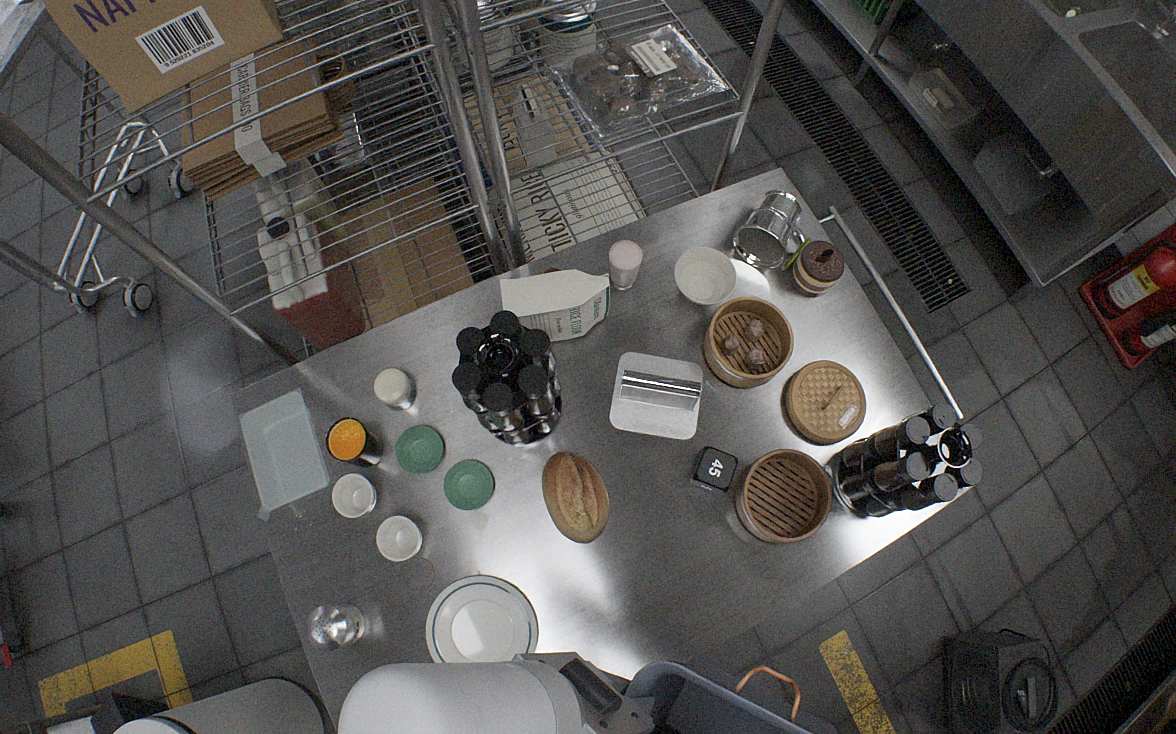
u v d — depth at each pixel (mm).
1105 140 1388
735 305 1038
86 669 1440
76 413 1729
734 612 904
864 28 2227
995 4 1525
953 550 1713
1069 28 1381
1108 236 1518
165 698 1441
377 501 940
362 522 926
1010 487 1788
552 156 1409
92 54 486
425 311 1059
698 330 1067
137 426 1731
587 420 1004
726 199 1167
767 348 1048
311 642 782
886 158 2229
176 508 1649
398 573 902
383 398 940
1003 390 1908
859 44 2189
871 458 882
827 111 2316
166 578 1570
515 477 966
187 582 1573
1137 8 1477
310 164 1214
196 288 761
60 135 2162
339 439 887
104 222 571
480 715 257
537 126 1286
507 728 268
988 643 1403
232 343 1851
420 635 870
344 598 882
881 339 1078
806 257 1043
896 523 960
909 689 1562
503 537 931
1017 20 1482
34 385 1752
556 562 922
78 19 447
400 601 887
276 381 1001
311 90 588
